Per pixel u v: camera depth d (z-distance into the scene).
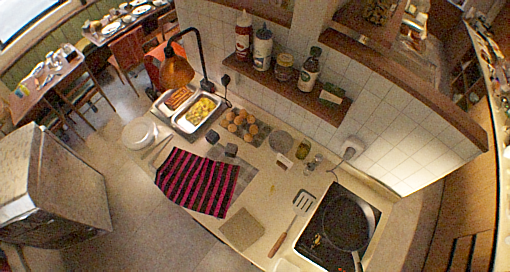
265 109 1.060
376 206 0.912
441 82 2.860
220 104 1.082
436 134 0.545
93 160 1.846
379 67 0.533
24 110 1.255
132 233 1.557
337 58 0.606
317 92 0.692
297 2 0.537
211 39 0.892
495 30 2.284
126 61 1.834
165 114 1.083
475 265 0.903
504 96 1.566
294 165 0.997
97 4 2.024
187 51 1.081
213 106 1.101
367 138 0.770
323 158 0.945
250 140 1.006
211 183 0.929
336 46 0.572
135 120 1.007
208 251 1.553
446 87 2.813
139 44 1.829
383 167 0.821
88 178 1.442
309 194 0.922
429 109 0.510
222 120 1.030
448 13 3.182
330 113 0.651
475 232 1.084
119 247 1.482
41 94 1.349
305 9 0.541
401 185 0.819
